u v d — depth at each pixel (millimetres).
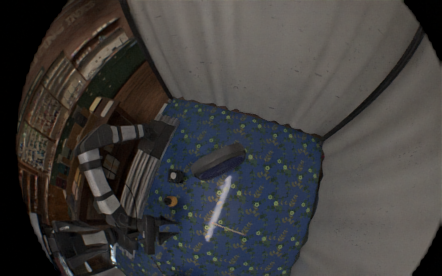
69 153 550
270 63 378
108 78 1664
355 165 341
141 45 352
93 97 1447
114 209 211
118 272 261
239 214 512
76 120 607
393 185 136
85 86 1160
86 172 163
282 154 613
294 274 337
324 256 272
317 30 202
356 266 119
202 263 411
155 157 563
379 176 200
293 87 434
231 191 551
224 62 423
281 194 541
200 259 420
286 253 425
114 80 1859
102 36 1030
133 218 284
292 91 453
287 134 654
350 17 110
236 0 195
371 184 224
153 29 301
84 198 606
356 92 308
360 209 237
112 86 1873
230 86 542
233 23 273
